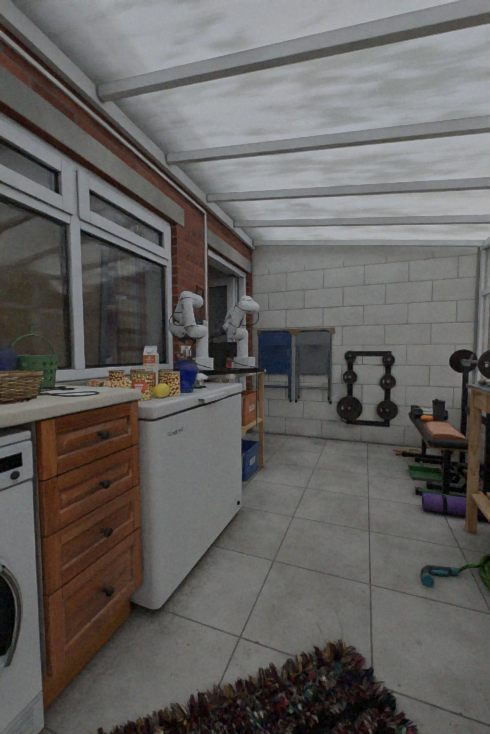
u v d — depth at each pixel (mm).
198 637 1138
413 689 960
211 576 1449
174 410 1275
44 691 901
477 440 1751
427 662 1043
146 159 2029
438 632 1155
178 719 865
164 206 2248
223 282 3928
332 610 1255
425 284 3288
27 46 1321
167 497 1247
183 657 1064
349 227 3111
